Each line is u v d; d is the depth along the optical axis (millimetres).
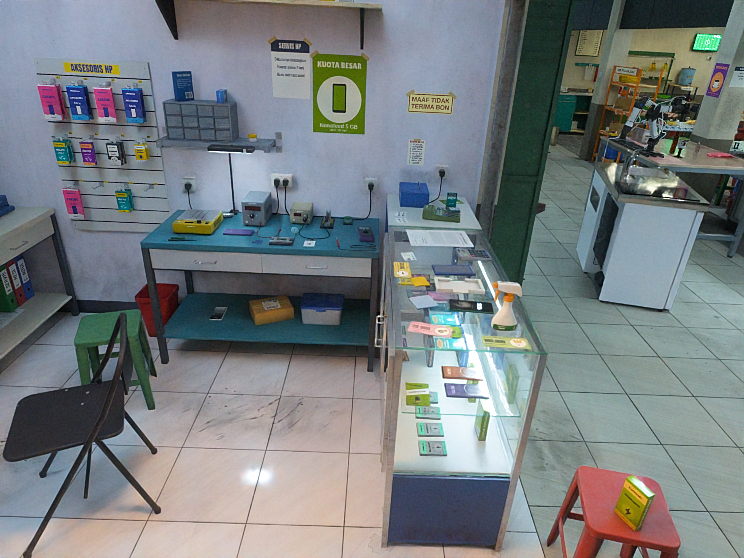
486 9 2621
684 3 6182
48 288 3347
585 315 3735
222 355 3059
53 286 3340
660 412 2776
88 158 2864
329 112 2847
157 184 3016
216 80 2772
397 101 2824
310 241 2719
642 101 5204
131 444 2380
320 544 1962
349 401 2733
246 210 2847
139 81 2758
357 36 2677
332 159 2968
